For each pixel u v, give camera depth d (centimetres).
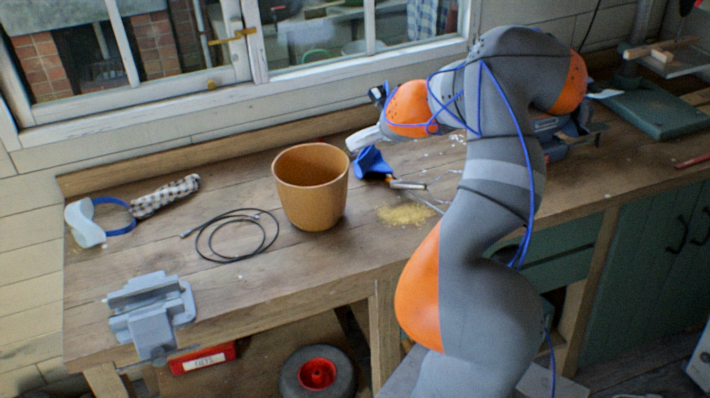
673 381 215.4
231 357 203.8
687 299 210.0
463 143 183.0
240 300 138.0
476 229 97.3
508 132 97.9
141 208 163.5
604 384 215.9
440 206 160.3
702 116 180.9
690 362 206.2
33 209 173.4
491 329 92.2
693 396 210.4
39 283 188.0
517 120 94.7
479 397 102.7
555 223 158.2
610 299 192.1
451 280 95.2
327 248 150.0
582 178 166.4
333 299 150.4
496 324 92.1
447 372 107.3
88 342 130.8
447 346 96.0
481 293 93.3
